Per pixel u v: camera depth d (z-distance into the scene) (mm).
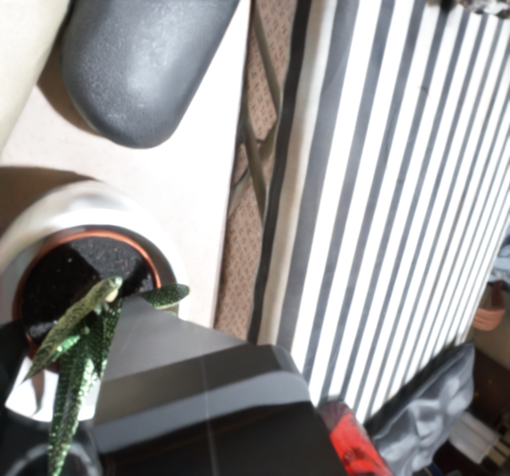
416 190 232
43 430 122
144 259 137
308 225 179
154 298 126
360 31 155
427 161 228
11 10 99
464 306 378
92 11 111
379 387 309
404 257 254
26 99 118
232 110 192
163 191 183
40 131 142
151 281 142
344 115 166
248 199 1095
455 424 1613
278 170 187
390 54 171
